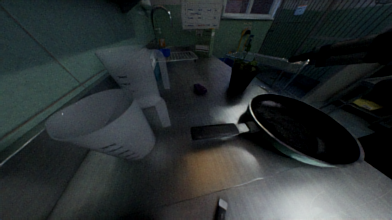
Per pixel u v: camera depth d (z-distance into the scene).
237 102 0.297
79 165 0.162
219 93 0.337
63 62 0.175
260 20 1.688
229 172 0.154
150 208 0.123
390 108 1.251
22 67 0.124
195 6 1.386
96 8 0.274
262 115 0.246
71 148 0.154
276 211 0.118
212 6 1.421
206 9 1.435
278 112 0.253
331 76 1.137
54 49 0.163
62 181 0.135
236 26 1.693
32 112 0.128
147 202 0.127
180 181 0.146
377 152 0.376
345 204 0.119
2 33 0.110
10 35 0.116
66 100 0.173
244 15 1.629
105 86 0.251
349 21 1.475
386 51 0.107
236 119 0.243
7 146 0.104
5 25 0.113
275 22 1.680
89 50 0.236
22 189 0.100
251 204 0.124
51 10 0.164
